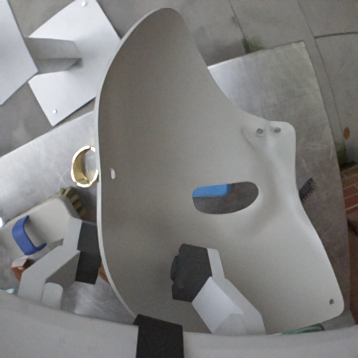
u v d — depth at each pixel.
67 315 0.074
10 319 0.063
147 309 0.113
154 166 0.154
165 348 0.074
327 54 1.188
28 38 0.808
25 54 0.535
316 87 0.437
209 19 1.171
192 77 0.175
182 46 0.164
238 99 0.450
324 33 1.153
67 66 1.198
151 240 0.132
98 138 0.107
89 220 0.524
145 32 0.134
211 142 0.184
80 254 0.105
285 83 0.438
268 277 0.176
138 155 0.145
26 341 0.060
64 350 0.064
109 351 0.069
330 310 0.162
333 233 0.518
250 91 0.445
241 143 0.191
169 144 0.167
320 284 0.172
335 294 0.166
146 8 1.160
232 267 0.173
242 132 0.197
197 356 0.077
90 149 0.480
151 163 0.153
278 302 0.169
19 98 1.298
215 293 0.115
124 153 0.133
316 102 0.444
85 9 1.147
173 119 0.170
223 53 1.219
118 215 0.115
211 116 0.187
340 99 1.253
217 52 1.218
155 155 0.157
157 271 0.128
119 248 0.110
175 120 0.171
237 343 0.085
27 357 0.056
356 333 0.099
